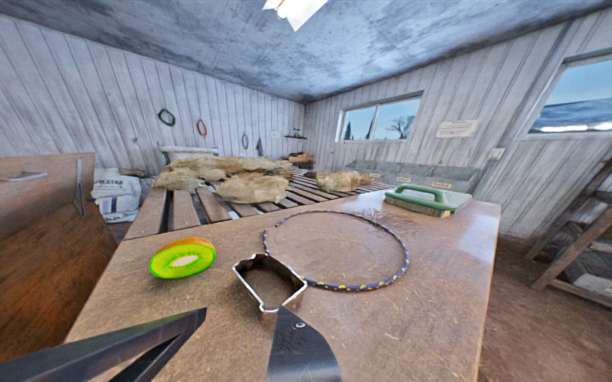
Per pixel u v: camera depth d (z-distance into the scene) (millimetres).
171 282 162
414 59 1529
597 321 812
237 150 2691
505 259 1301
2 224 459
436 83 1593
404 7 1011
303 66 1763
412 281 182
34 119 1499
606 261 994
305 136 3322
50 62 1442
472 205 525
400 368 106
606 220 774
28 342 481
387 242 264
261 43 1426
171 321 78
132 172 1587
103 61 1604
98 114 1703
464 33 1187
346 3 1007
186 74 1990
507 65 1252
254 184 414
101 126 1747
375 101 2110
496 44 1272
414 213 414
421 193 592
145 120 1924
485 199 1484
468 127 1475
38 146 1561
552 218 1228
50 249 626
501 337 711
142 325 72
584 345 698
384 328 130
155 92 1891
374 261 213
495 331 735
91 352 51
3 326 435
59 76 1493
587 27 998
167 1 1064
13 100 1407
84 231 841
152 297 145
